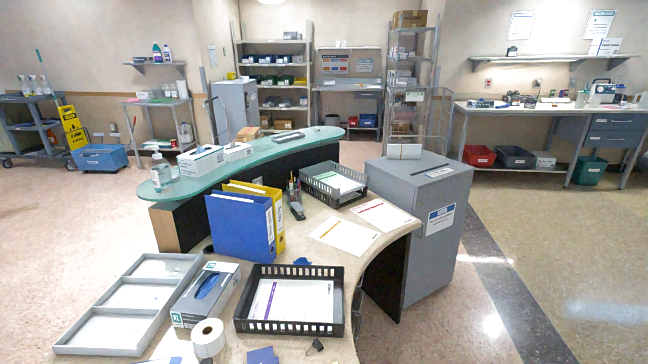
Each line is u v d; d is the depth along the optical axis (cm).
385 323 189.8
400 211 164.2
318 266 115.7
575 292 213.0
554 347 175.7
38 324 193.8
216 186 145.4
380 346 175.8
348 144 518.3
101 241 271.7
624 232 277.8
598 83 353.5
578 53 355.1
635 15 336.3
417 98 386.8
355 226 151.3
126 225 294.7
